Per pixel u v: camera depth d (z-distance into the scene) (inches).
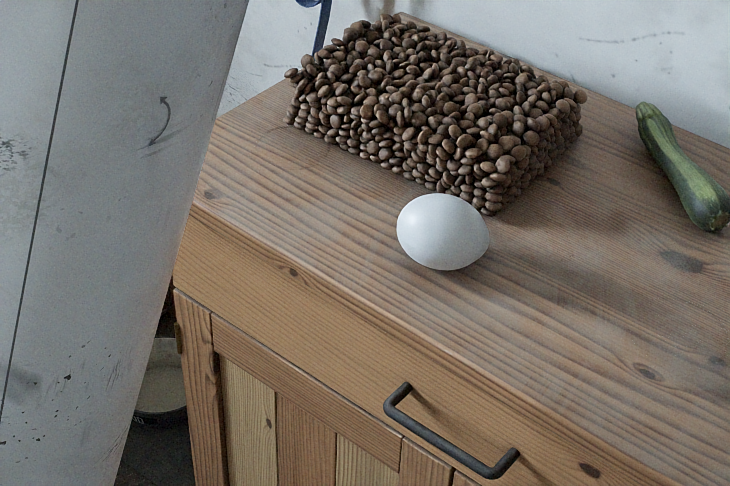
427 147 37.20
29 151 10.12
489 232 36.62
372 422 38.40
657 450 29.54
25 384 11.97
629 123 42.19
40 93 9.77
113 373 12.94
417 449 37.35
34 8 9.26
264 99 42.51
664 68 42.38
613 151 40.65
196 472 50.76
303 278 35.30
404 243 34.20
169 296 77.23
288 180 38.45
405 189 38.30
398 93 38.45
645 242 36.52
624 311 33.83
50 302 11.37
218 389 45.20
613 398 30.97
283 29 56.00
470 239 33.47
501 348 32.37
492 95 38.70
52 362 11.96
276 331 39.49
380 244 35.91
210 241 39.32
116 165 10.69
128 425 14.68
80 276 11.37
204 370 44.85
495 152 36.35
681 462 29.24
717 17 39.79
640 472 29.36
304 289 36.88
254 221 36.59
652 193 38.69
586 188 38.77
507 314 33.53
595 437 29.92
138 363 13.56
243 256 38.37
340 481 42.64
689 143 41.28
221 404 45.95
